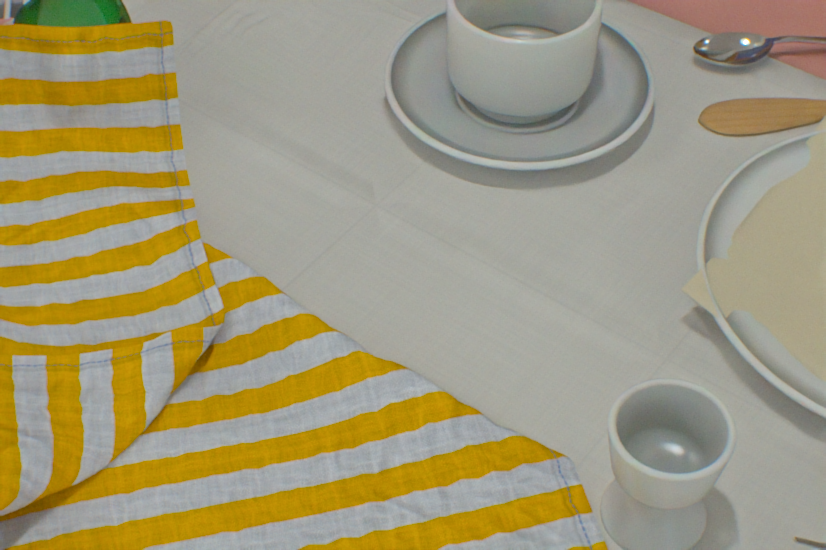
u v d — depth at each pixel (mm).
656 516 578
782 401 639
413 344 663
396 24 812
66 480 594
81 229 705
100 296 679
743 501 603
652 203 727
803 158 724
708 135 762
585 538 589
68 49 711
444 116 761
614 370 652
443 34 802
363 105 779
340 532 591
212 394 640
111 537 590
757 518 597
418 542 588
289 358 643
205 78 795
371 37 808
